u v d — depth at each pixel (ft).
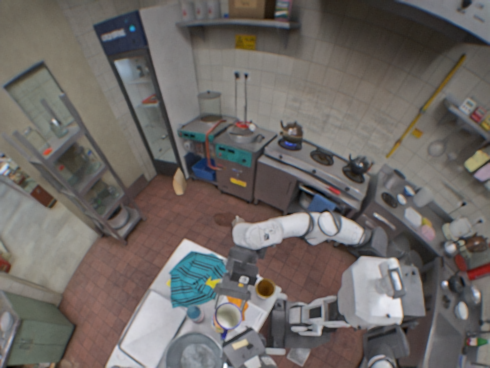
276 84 2.990
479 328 2.563
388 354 1.403
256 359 1.060
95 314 6.016
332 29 1.335
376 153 3.479
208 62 2.819
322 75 2.295
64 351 5.737
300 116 3.697
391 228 3.869
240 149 4.286
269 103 3.672
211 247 6.408
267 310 3.052
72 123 2.682
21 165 2.299
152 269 6.289
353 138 3.500
